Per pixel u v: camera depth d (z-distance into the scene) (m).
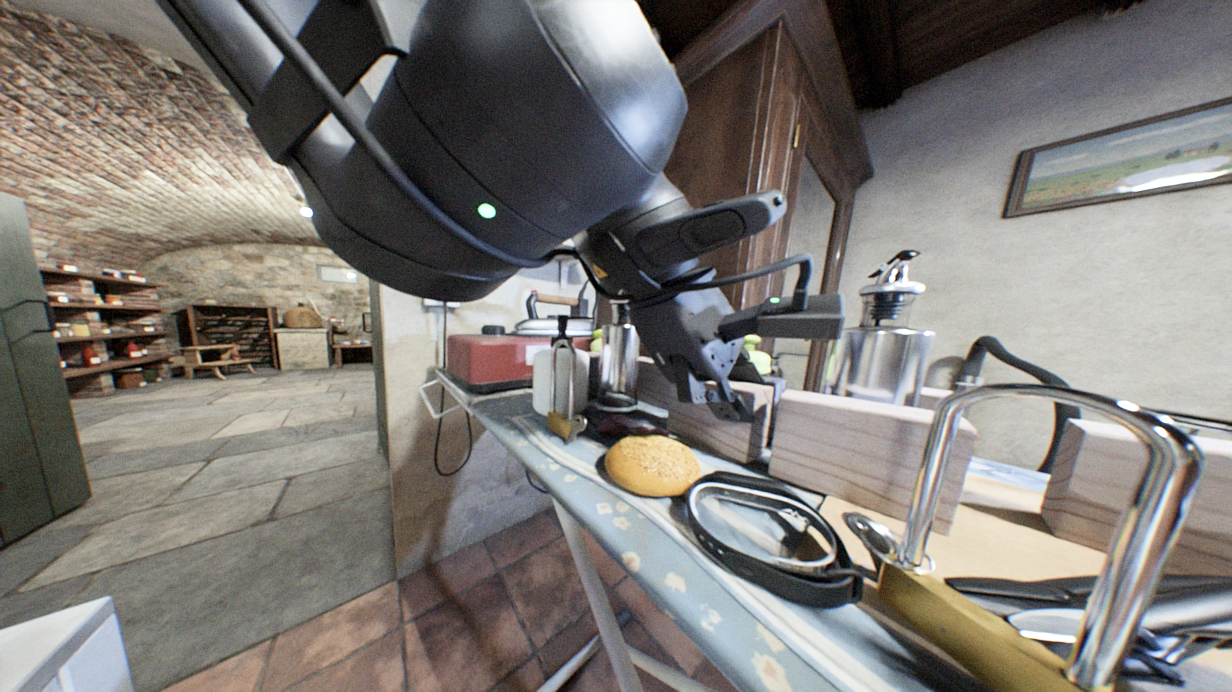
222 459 1.397
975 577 0.122
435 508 0.819
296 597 0.724
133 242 2.772
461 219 0.103
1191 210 0.757
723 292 0.688
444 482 0.824
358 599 0.725
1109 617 0.072
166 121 1.436
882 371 0.202
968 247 1.044
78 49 1.052
